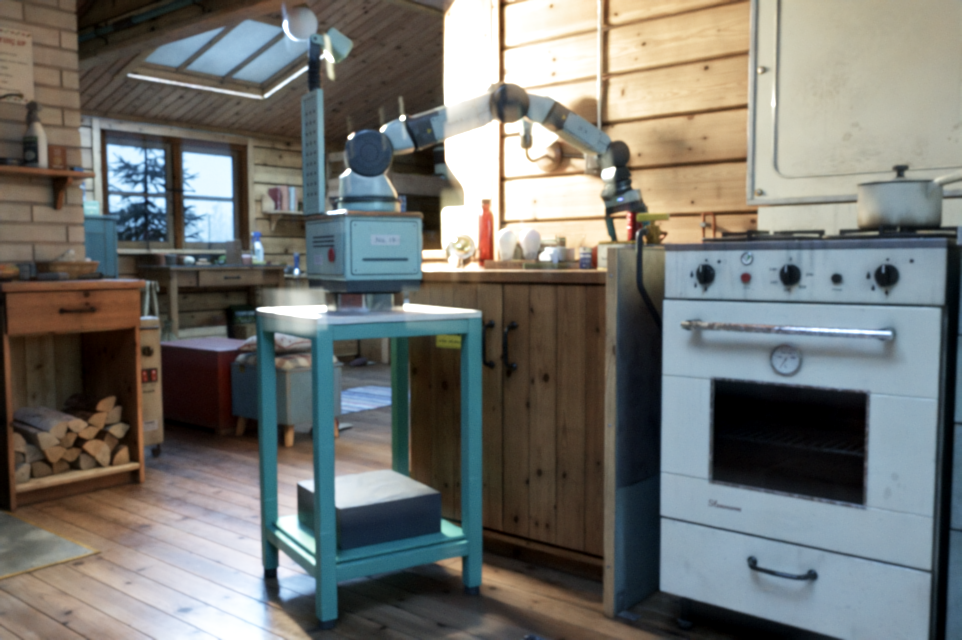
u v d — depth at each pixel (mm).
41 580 2267
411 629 1951
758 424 1889
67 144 3398
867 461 1627
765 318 1737
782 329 1663
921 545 1576
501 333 2311
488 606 2078
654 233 1974
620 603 2024
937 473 1588
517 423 2294
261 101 6186
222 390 4113
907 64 2034
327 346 1906
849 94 2120
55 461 3026
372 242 2033
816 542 1699
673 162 2449
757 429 1892
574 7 2627
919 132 2026
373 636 1915
